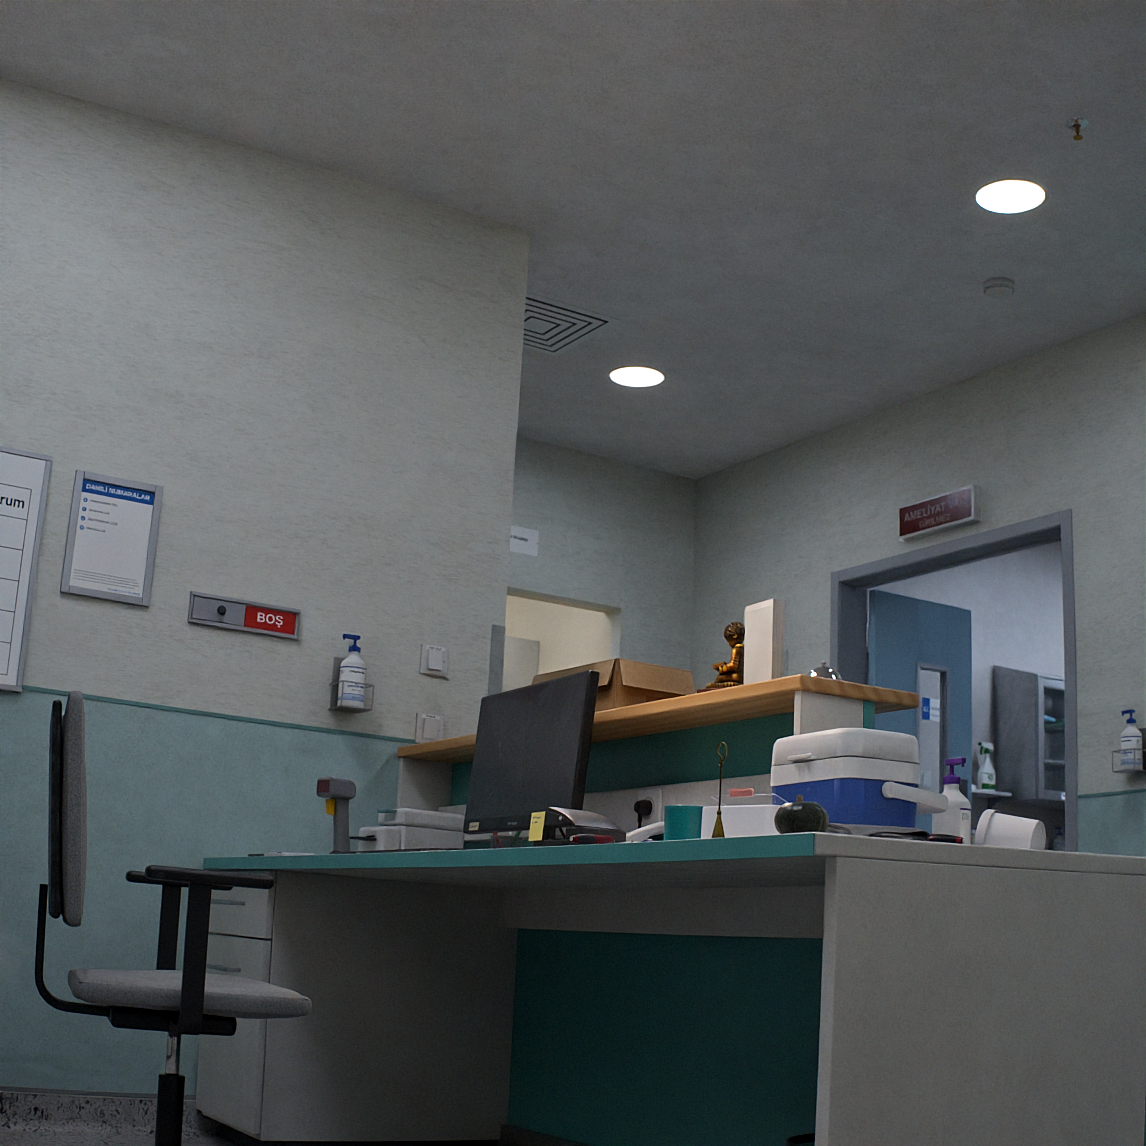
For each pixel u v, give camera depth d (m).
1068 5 3.412
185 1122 3.720
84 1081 3.605
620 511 7.053
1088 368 5.293
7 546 3.741
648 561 7.088
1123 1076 2.141
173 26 3.711
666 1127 3.172
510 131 4.207
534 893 3.692
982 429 5.718
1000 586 8.383
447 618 4.415
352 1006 3.566
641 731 3.458
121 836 3.784
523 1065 3.709
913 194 4.422
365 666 4.165
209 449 4.109
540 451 6.874
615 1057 3.381
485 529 4.538
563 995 3.611
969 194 4.392
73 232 3.995
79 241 4.001
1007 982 2.036
